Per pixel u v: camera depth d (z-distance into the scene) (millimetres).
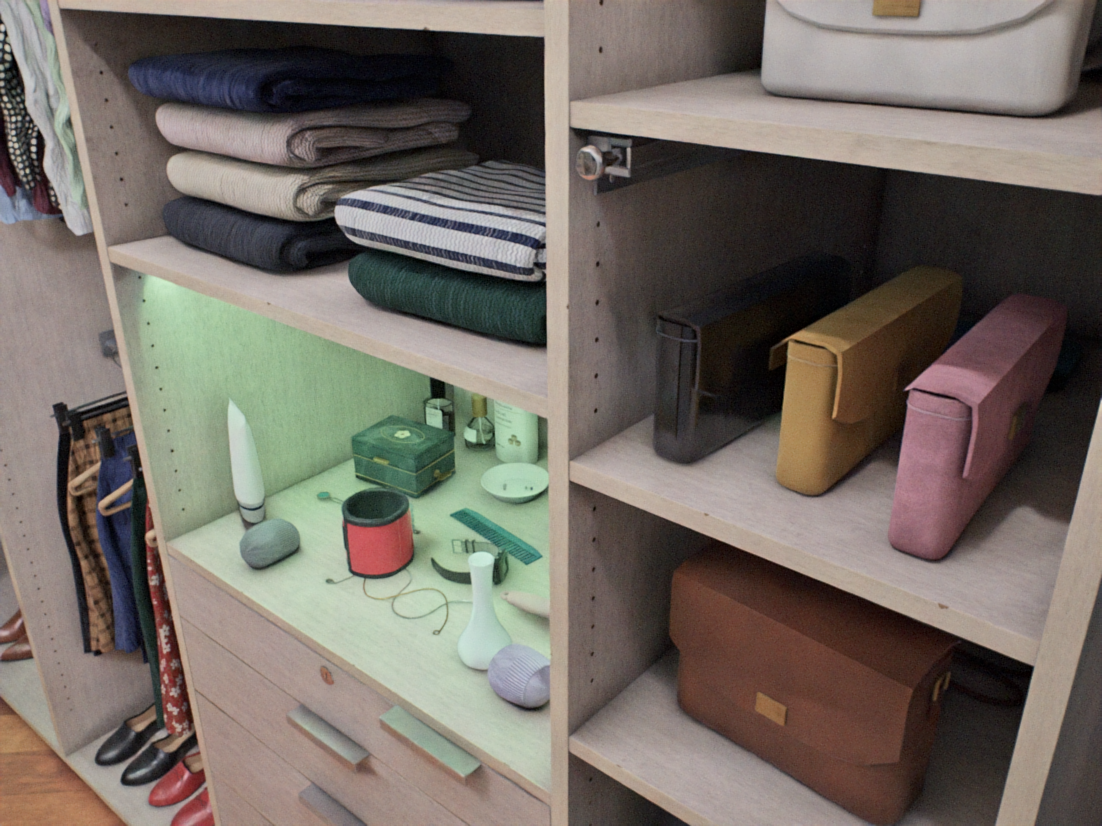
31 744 2360
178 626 1519
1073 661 599
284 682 1336
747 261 974
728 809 878
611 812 1077
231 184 1147
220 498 1502
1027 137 562
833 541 718
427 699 1142
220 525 1492
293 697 1338
